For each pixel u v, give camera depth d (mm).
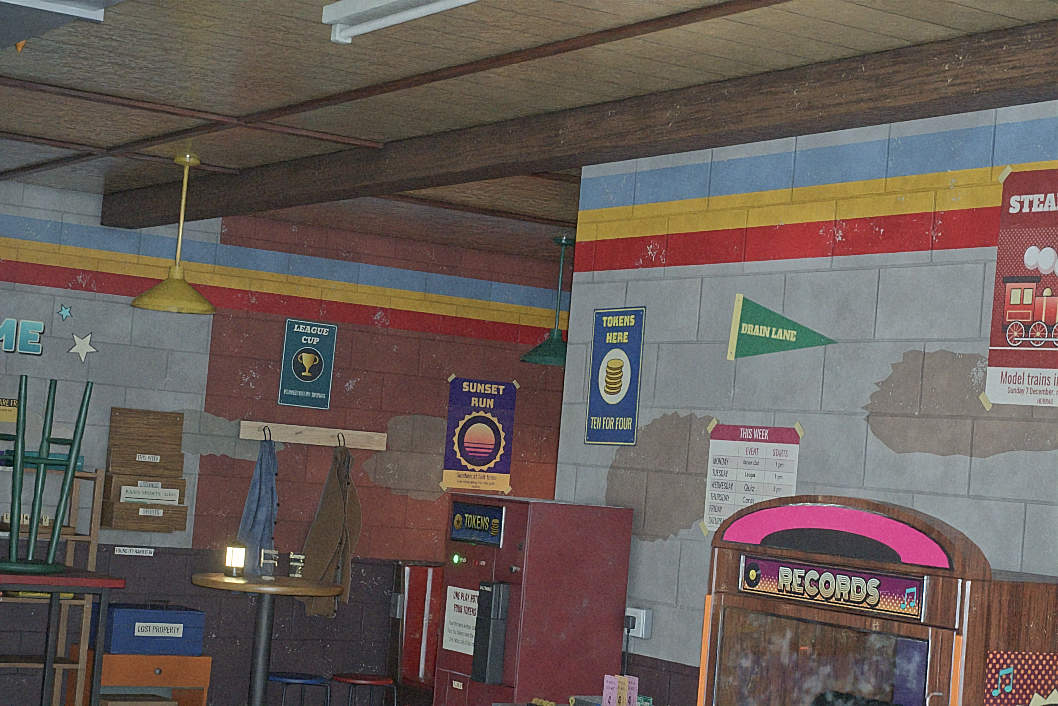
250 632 10537
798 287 5968
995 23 4919
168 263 10300
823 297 5869
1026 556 5114
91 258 10087
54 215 9988
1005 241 5281
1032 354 5163
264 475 10403
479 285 11261
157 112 7225
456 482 11183
